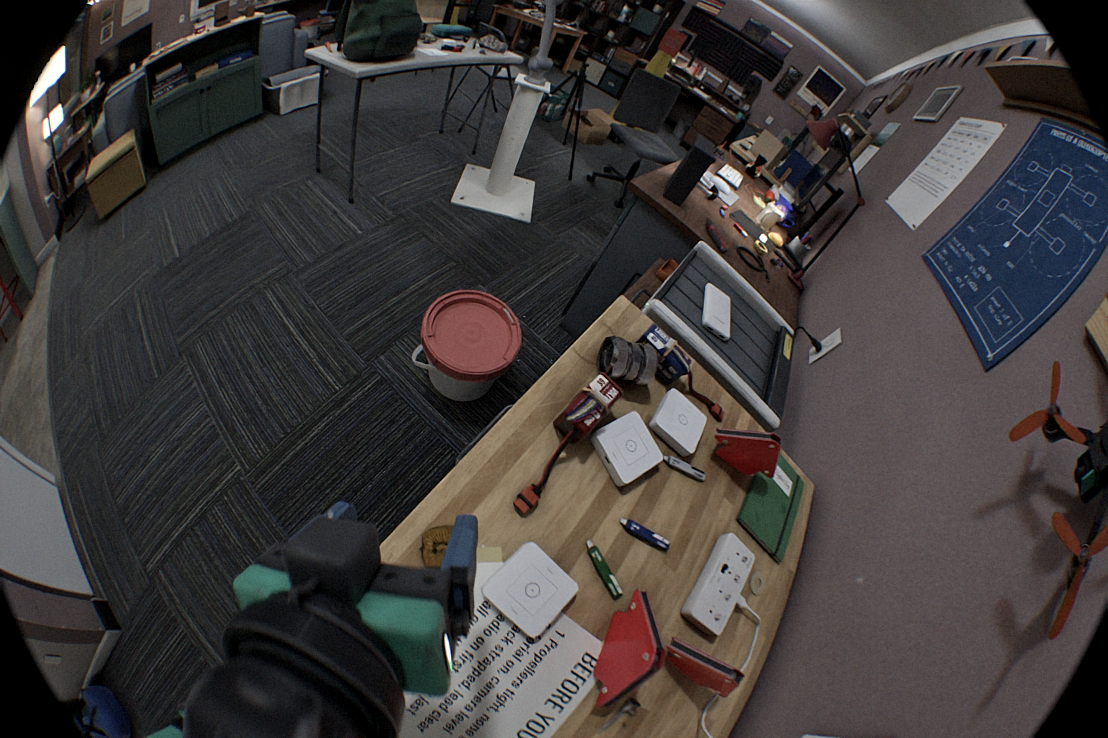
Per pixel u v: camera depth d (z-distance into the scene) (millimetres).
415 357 1182
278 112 1666
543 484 329
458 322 1128
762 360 710
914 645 153
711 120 3368
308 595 72
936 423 309
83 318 570
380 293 1337
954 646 104
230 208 1209
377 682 59
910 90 871
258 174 1369
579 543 320
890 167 867
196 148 1239
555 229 1929
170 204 1040
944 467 259
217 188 1219
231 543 713
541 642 261
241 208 1237
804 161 1652
